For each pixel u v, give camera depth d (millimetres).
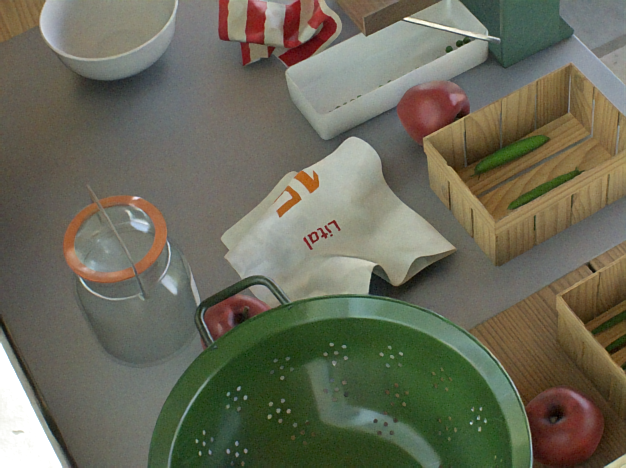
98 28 1446
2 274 1259
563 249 1237
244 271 1197
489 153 1313
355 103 1320
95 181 1325
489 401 1037
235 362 1069
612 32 2634
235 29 1409
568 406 1063
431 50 1406
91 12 1448
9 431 900
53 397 1169
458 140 1270
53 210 1305
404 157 1319
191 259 1257
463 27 1416
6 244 1282
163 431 1018
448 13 1427
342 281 1185
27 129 1376
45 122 1381
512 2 1318
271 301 1206
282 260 1224
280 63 1411
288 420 1104
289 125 1355
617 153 1287
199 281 1240
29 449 890
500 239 1198
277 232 1214
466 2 1440
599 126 1295
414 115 1283
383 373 1103
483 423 1051
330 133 1330
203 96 1389
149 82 1407
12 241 1284
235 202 1297
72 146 1357
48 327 1217
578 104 1314
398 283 1201
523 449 990
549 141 1318
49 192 1320
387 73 1389
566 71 1292
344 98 1371
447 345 1059
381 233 1260
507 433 1008
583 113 1313
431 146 1234
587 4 2688
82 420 1152
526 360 1166
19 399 916
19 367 1156
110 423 1149
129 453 1129
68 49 1416
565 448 1052
